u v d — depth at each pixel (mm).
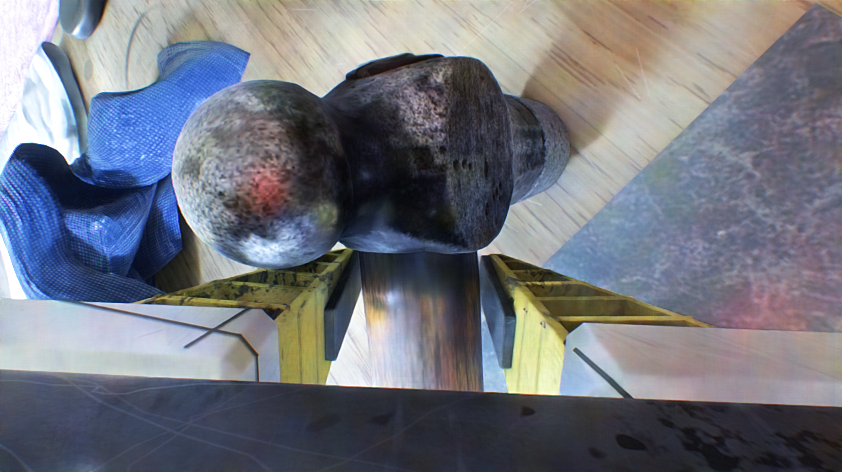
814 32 95
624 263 117
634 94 116
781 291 99
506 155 87
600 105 121
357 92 66
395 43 158
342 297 78
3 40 381
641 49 115
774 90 99
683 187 109
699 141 107
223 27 213
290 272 77
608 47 119
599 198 121
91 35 294
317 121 52
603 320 57
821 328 95
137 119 197
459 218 74
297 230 52
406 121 66
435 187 70
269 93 52
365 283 81
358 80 73
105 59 282
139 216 207
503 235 136
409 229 70
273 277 77
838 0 94
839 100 93
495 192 85
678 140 110
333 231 56
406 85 68
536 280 85
